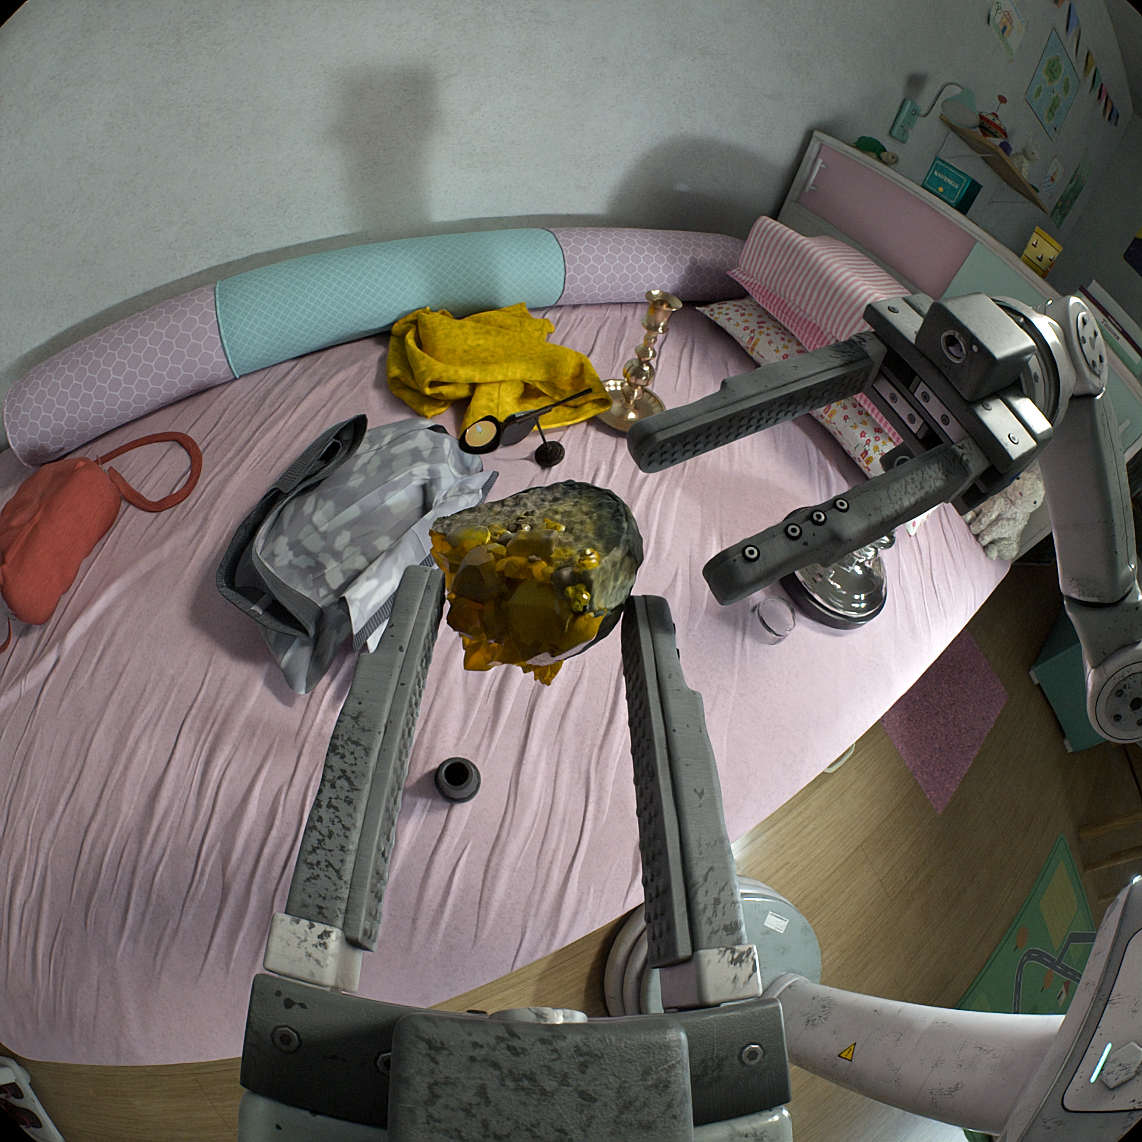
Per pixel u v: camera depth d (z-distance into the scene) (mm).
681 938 71
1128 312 1541
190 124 348
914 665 571
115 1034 172
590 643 142
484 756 424
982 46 521
